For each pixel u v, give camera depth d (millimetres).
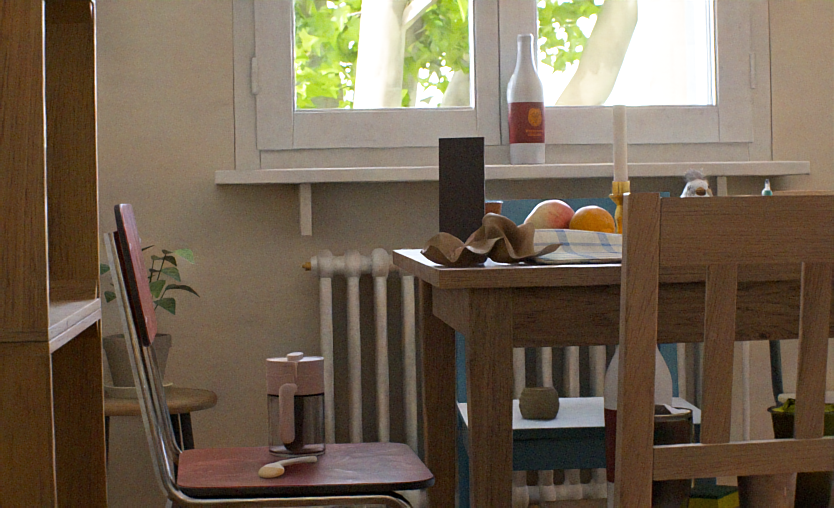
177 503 2468
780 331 2335
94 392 2063
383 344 3866
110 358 3607
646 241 1835
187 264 3947
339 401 3984
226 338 3959
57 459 2062
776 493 2028
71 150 2054
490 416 2289
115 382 3617
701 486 2242
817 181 4065
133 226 2711
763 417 4069
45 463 1579
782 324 2335
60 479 2062
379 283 3868
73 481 2064
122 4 3919
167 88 3933
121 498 3948
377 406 3908
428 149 3987
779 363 3472
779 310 2334
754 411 4066
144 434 3949
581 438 3054
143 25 3925
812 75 4057
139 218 3936
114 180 3929
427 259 2598
